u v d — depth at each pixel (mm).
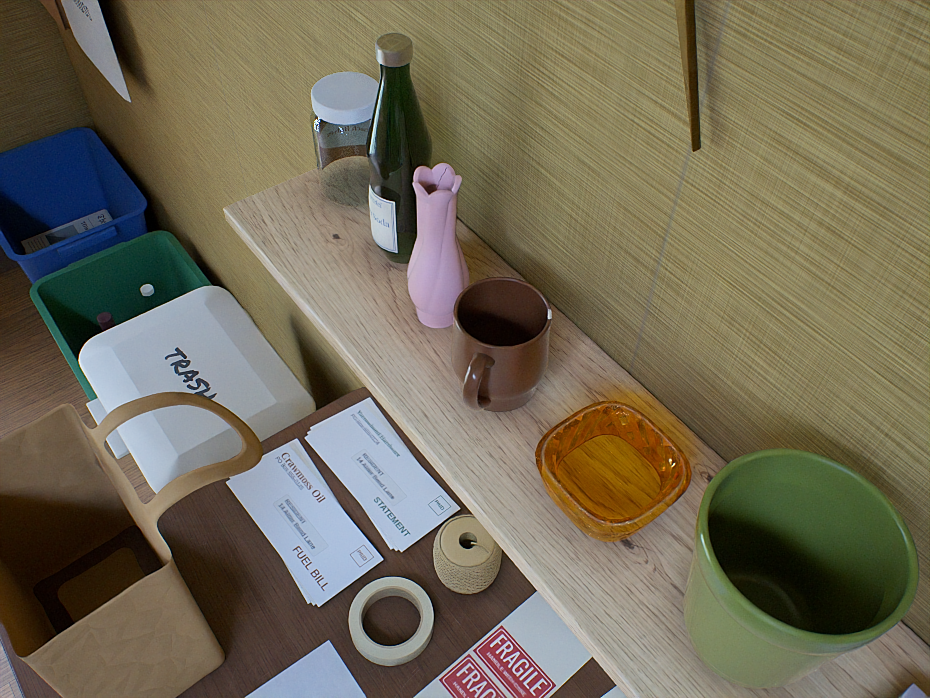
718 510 573
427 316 801
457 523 1102
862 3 441
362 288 846
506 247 864
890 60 443
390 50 697
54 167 2479
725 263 614
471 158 839
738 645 536
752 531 616
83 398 2230
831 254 532
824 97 485
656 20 561
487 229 879
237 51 1249
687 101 554
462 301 718
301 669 1054
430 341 802
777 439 656
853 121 477
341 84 857
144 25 1601
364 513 1197
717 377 681
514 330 774
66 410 978
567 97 674
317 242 888
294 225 905
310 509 1193
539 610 1107
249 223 906
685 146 593
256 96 1271
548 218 776
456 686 1042
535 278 845
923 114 442
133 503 925
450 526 1099
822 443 617
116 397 1487
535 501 693
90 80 2304
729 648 549
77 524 1109
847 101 474
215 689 1038
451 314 801
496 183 822
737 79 529
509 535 673
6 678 1762
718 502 564
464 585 1087
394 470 1237
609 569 655
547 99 696
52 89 2435
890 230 490
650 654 613
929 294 488
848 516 564
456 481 704
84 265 2103
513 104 739
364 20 889
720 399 691
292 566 1138
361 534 1170
